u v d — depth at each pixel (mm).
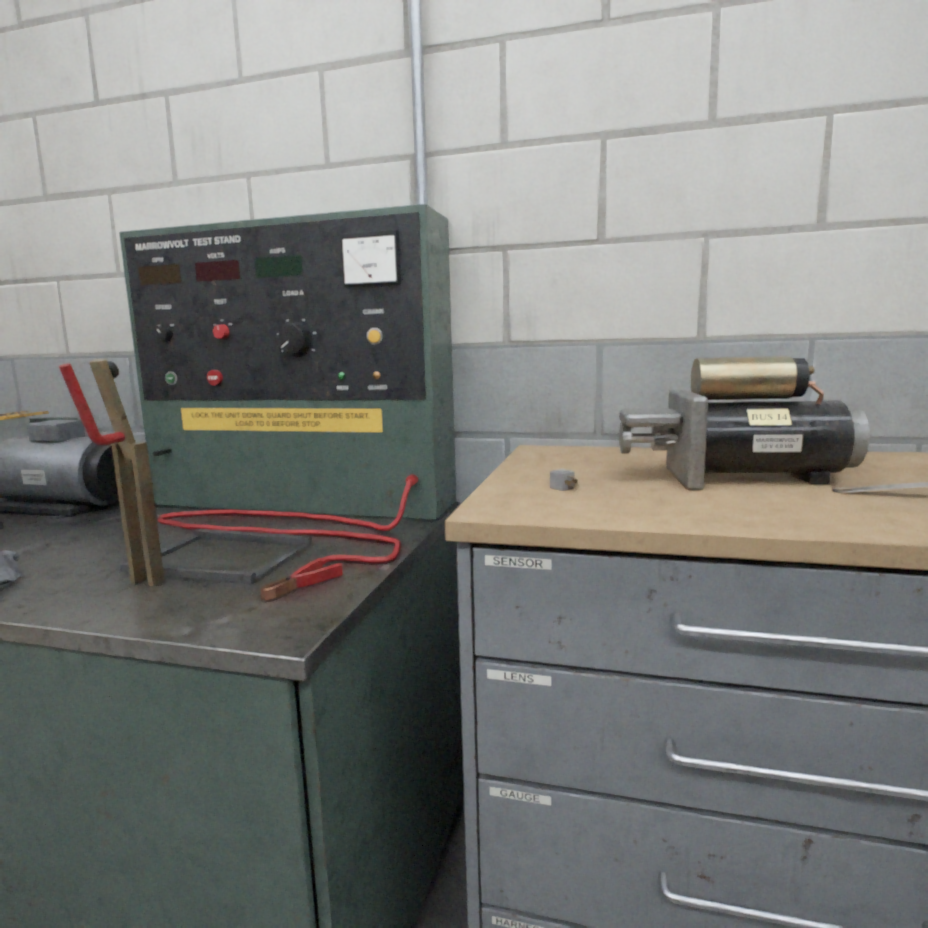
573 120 1231
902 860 763
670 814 834
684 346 1259
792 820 791
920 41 1062
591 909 896
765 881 817
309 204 1409
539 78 1232
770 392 947
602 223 1255
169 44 1423
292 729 786
